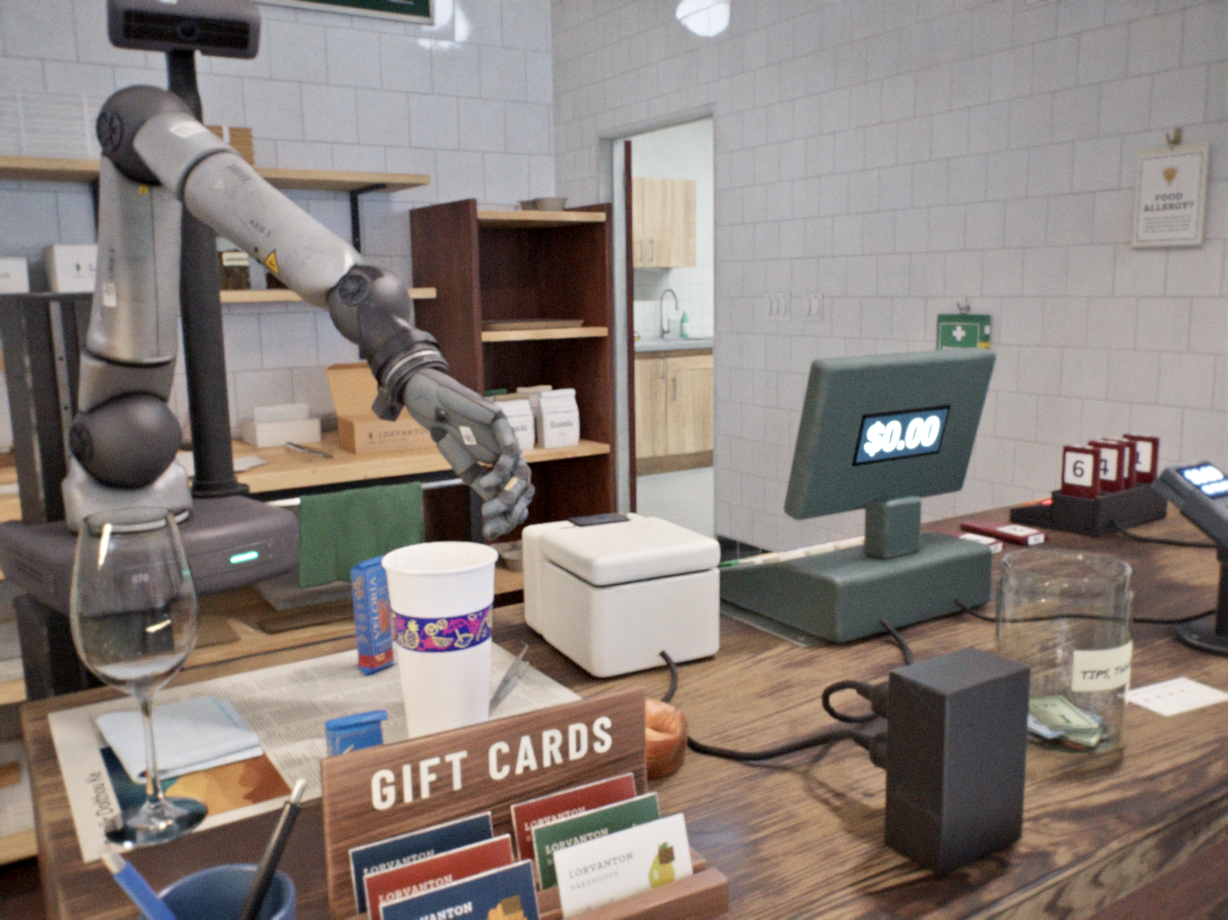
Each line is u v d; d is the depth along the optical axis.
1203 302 2.843
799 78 4.053
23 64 2.466
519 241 3.219
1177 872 0.792
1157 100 2.892
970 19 3.373
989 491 3.501
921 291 3.656
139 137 1.042
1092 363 3.137
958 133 3.458
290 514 1.292
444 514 3.033
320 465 2.386
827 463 1.085
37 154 2.293
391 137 2.970
